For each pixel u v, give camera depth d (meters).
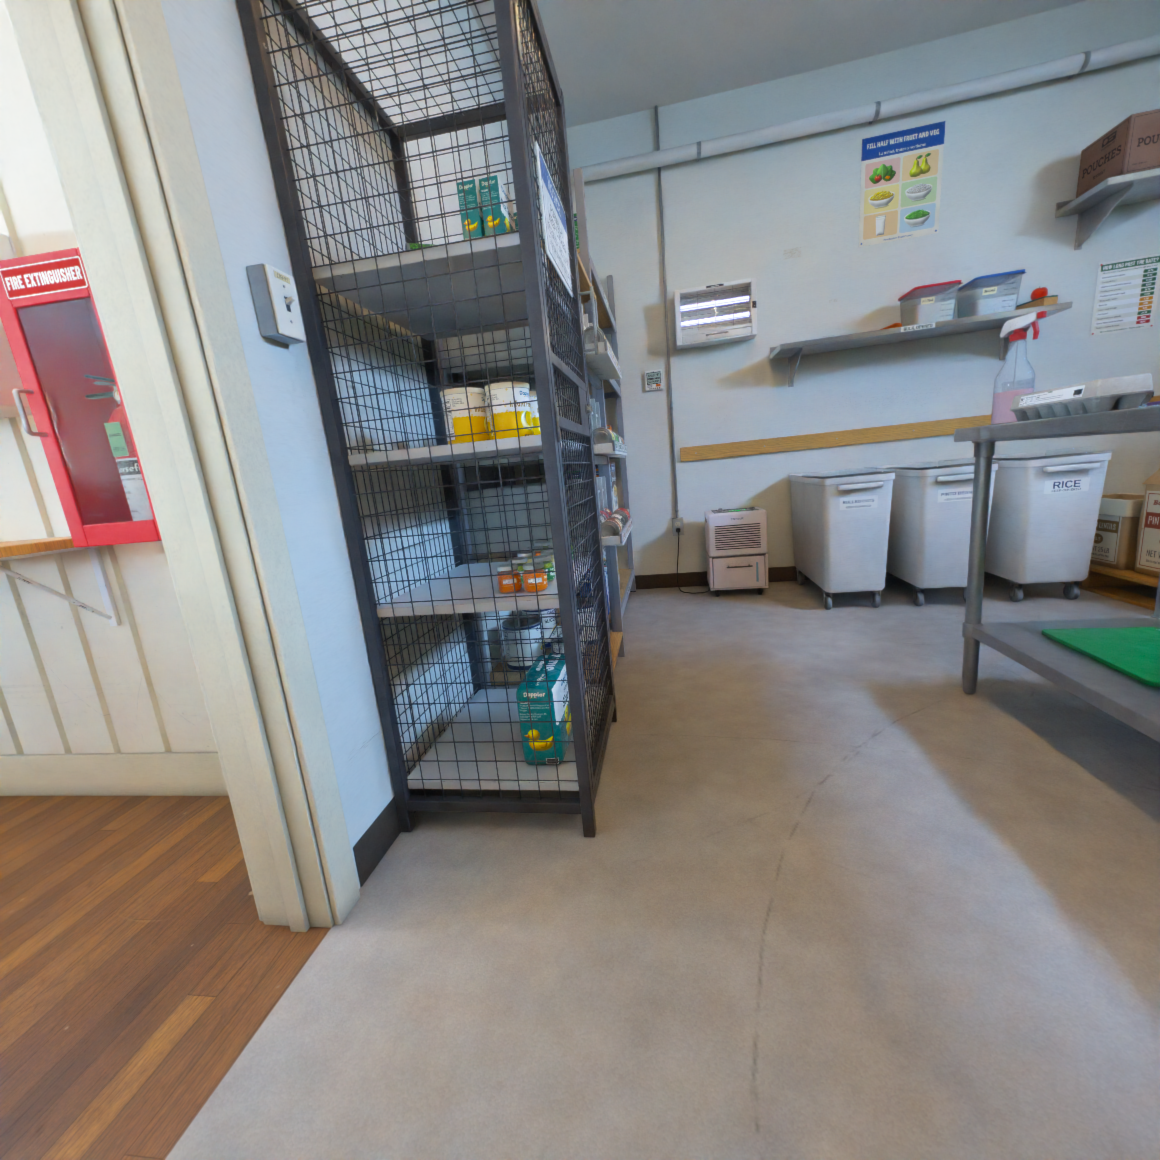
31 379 1.148
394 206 1.471
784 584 3.328
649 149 3.004
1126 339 2.846
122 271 0.812
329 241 1.167
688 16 2.391
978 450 1.562
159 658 1.490
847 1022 0.787
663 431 3.323
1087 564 2.441
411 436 1.479
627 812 1.291
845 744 1.495
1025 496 2.420
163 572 1.424
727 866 1.094
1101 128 2.681
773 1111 0.692
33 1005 0.956
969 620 1.669
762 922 0.959
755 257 3.033
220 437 0.848
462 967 0.929
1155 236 2.737
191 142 0.818
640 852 1.155
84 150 0.781
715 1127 0.682
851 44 2.665
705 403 3.247
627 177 3.051
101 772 1.600
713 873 1.079
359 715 1.165
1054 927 0.908
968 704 1.655
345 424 1.151
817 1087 0.713
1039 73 2.596
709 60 2.658
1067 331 2.877
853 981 0.844
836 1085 0.714
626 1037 0.793
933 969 0.853
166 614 1.453
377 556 1.234
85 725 1.588
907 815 1.196
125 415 1.131
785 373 3.138
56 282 1.089
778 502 3.304
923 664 1.971
